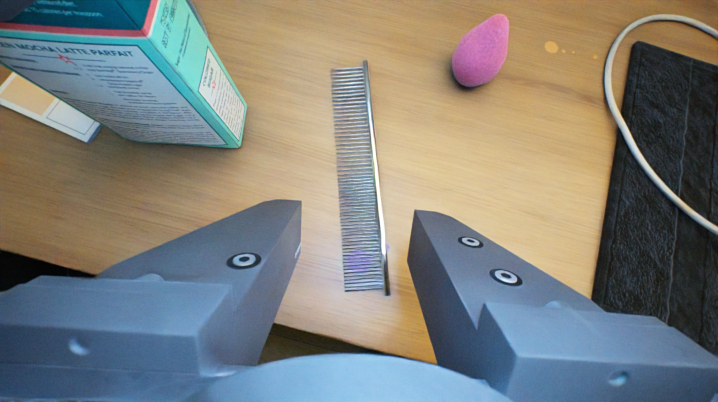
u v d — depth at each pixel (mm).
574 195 235
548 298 72
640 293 215
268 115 238
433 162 236
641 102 254
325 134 237
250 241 86
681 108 255
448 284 77
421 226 111
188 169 224
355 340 202
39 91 230
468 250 93
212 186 222
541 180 237
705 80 263
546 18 276
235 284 66
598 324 53
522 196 233
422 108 247
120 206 215
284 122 237
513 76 259
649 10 284
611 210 229
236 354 60
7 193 213
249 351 69
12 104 226
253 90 243
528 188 235
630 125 248
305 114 240
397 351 201
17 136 224
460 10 273
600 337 50
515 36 269
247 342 67
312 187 226
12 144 222
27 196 214
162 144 228
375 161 227
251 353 71
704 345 209
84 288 50
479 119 247
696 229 229
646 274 219
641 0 287
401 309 208
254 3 263
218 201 220
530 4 279
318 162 231
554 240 226
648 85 258
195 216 216
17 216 210
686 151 245
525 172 238
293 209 114
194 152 228
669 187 236
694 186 238
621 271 218
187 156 227
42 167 219
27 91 229
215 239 86
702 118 253
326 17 264
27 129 225
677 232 228
